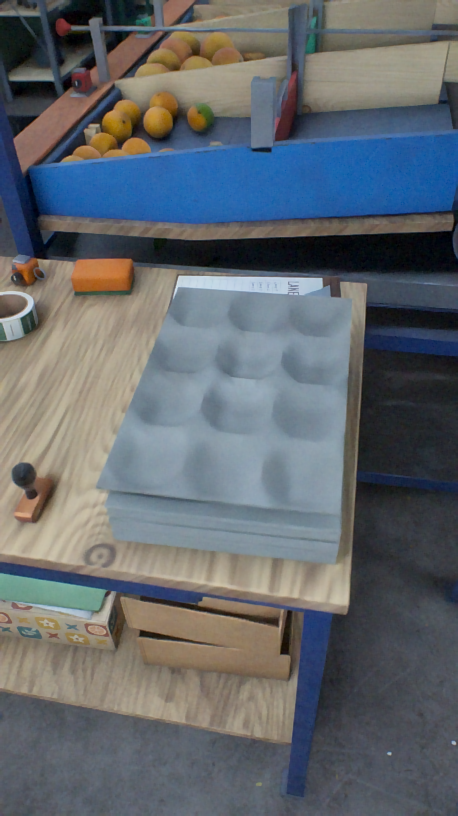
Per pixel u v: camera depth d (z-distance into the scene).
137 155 1.223
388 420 2.105
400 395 2.191
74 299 1.187
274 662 1.146
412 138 1.095
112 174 1.246
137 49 1.886
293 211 1.230
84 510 0.828
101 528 0.806
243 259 1.535
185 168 1.210
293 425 0.791
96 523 0.812
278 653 1.104
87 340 1.094
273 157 1.164
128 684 1.200
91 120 1.514
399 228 1.194
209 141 1.556
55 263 1.284
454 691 1.461
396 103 1.577
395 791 1.318
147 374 0.832
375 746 1.381
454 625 1.577
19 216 1.278
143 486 0.723
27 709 1.461
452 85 1.645
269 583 0.742
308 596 0.728
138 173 1.235
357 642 1.553
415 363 2.313
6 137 1.181
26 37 4.729
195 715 1.155
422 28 1.932
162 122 1.530
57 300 1.186
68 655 1.245
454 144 1.089
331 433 0.762
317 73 1.563
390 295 1.369
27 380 1.022
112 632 1.211
